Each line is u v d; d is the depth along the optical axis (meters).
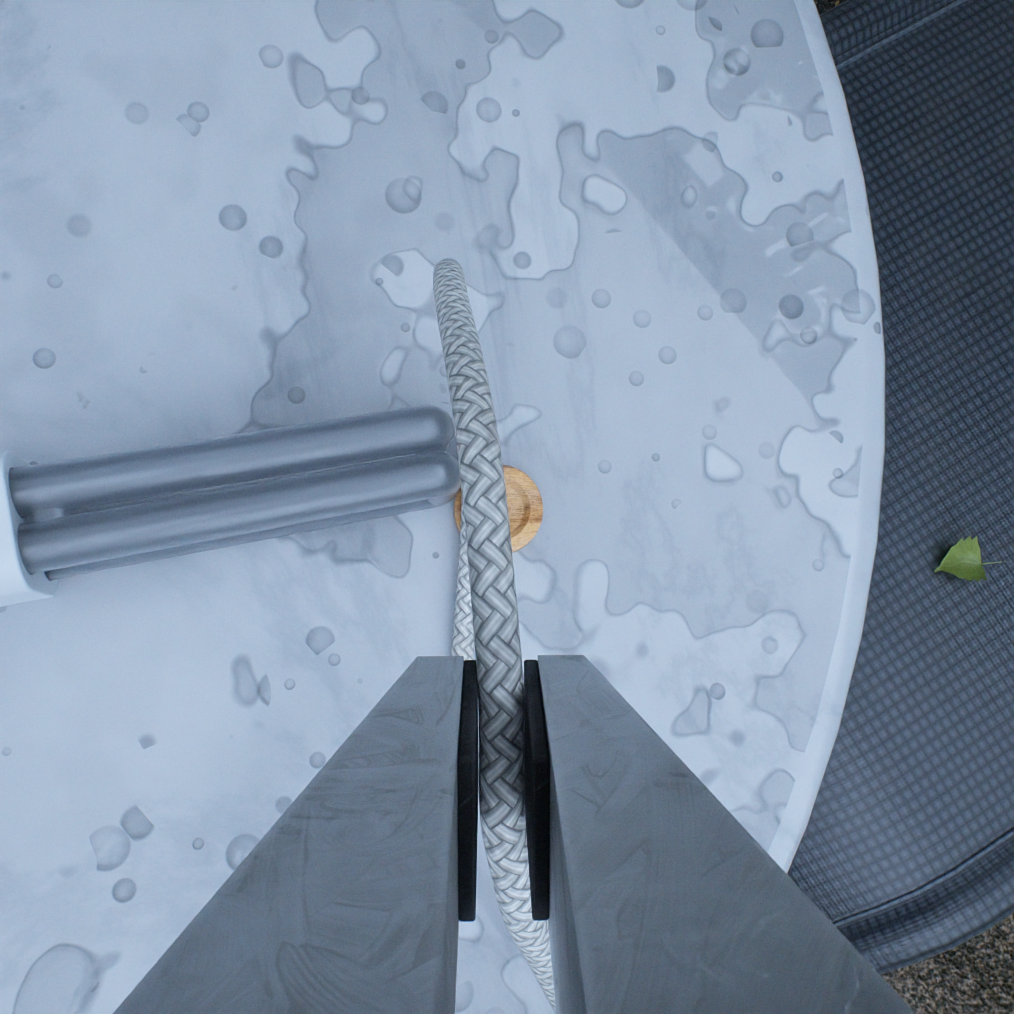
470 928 0.283
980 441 0.579
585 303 0.314
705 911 0.089
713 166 0.325
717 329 0.317
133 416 0.294
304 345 0.303
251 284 0.304
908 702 0.551
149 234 0.303
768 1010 0.077
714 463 0.311
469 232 0.313
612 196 0.320
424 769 0.116
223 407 0.298
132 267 0.301
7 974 0.270
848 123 0.334
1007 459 0.580
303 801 0.109
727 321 0.318
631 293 0.316
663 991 0.079
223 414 0.297
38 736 0.279
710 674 0.301
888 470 0.569
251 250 0.305
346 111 0.315
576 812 0.106
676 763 0.117
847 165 0.331
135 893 0.276
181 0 0.314
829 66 0.336
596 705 0.134
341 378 0.302
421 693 0.138
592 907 0.090
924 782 0.548
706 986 0.080
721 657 0.302
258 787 0.283
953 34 0.626
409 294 0.309
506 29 0.325
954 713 0.554
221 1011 0.078
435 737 0.124
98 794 0.279
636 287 0.317
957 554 0.561
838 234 0.326
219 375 0.299
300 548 0.294
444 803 0.108
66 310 0.297
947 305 0.589
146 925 0.275
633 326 0.315
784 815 0.297
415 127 0.317
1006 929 1.047
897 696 0.550
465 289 0.195
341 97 0.315
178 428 0.295
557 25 0.327
